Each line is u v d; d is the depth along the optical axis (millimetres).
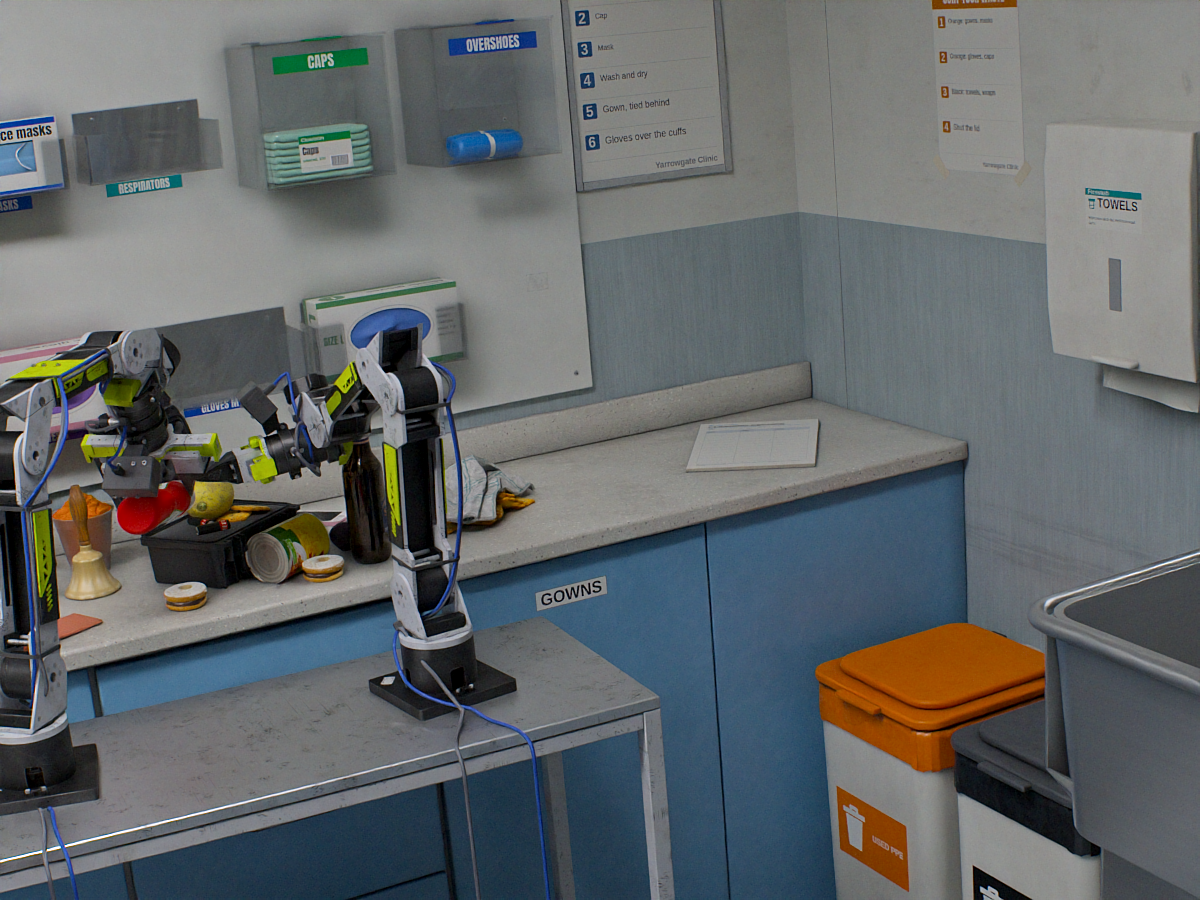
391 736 2155
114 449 2339
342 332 2814
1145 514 2613
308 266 2844
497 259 2999
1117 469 2650
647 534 2693
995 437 2897
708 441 3073
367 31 2817
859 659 2812
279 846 2515
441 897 2657
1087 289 2454
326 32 2785
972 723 2626
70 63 2605
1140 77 2450
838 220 3175
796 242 3292
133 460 2264
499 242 2995
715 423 3221
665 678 2776
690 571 2761
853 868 2851
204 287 2769
